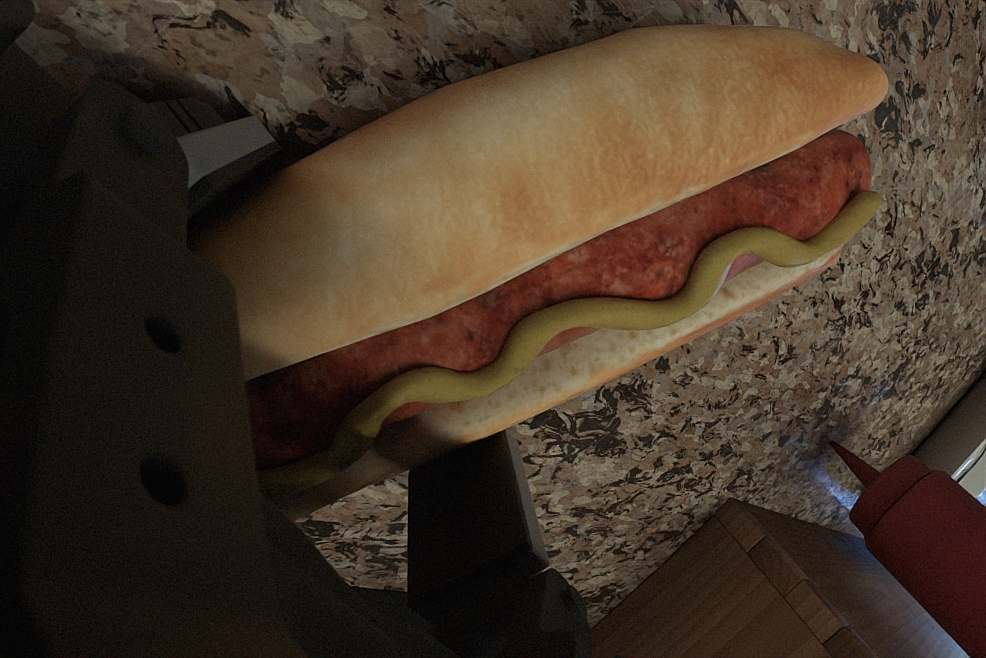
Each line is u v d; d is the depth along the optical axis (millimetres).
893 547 229
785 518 309
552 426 182
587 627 80
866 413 287
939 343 282
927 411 335
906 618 299
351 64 101
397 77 106
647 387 190
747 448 247
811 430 266
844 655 205
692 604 261
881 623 253
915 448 368
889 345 254
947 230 220
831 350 230
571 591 79
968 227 227
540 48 113
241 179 88
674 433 213
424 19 101
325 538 171
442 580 87
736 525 261
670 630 264
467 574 85
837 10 134
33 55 79
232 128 73
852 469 271
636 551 260
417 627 197
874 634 229
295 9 92
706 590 259
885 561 236
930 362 291
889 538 231
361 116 107
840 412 270
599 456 202
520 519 88
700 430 220
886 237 201
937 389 321
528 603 73
